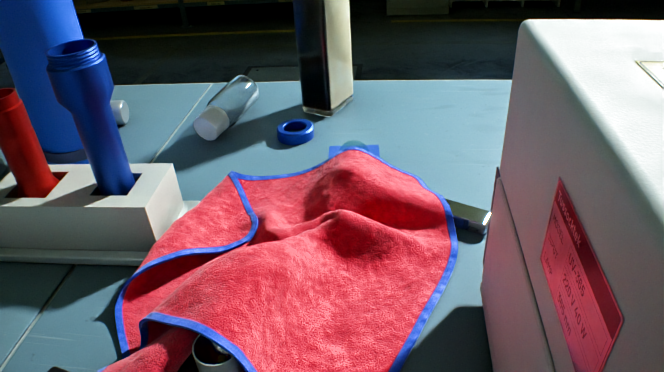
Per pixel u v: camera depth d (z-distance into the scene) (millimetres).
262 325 269
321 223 356
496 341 253
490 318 271
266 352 263
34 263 364
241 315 263
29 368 284
